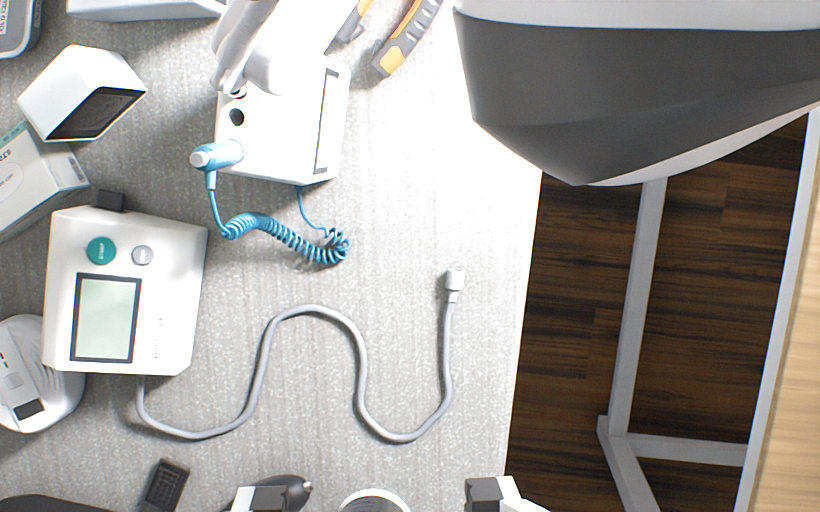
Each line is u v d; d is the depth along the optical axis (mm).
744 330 1547
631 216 1507
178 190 649
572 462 1646
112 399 703
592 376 1595
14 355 659
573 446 1637
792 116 174
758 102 161
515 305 652
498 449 687
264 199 646
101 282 601
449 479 698
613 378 1482
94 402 705
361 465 701
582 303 1558
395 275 653
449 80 610
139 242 605
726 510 1648
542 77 173
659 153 179
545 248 1535
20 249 674
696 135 172
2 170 600
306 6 327
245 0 329
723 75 158
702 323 1549
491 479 227
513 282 647
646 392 1595
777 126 180
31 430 676
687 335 1558
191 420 702
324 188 639
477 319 658
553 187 1504
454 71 608
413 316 661
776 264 1509
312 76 508
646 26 159
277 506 212
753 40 153
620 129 171
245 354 682
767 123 174
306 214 646
